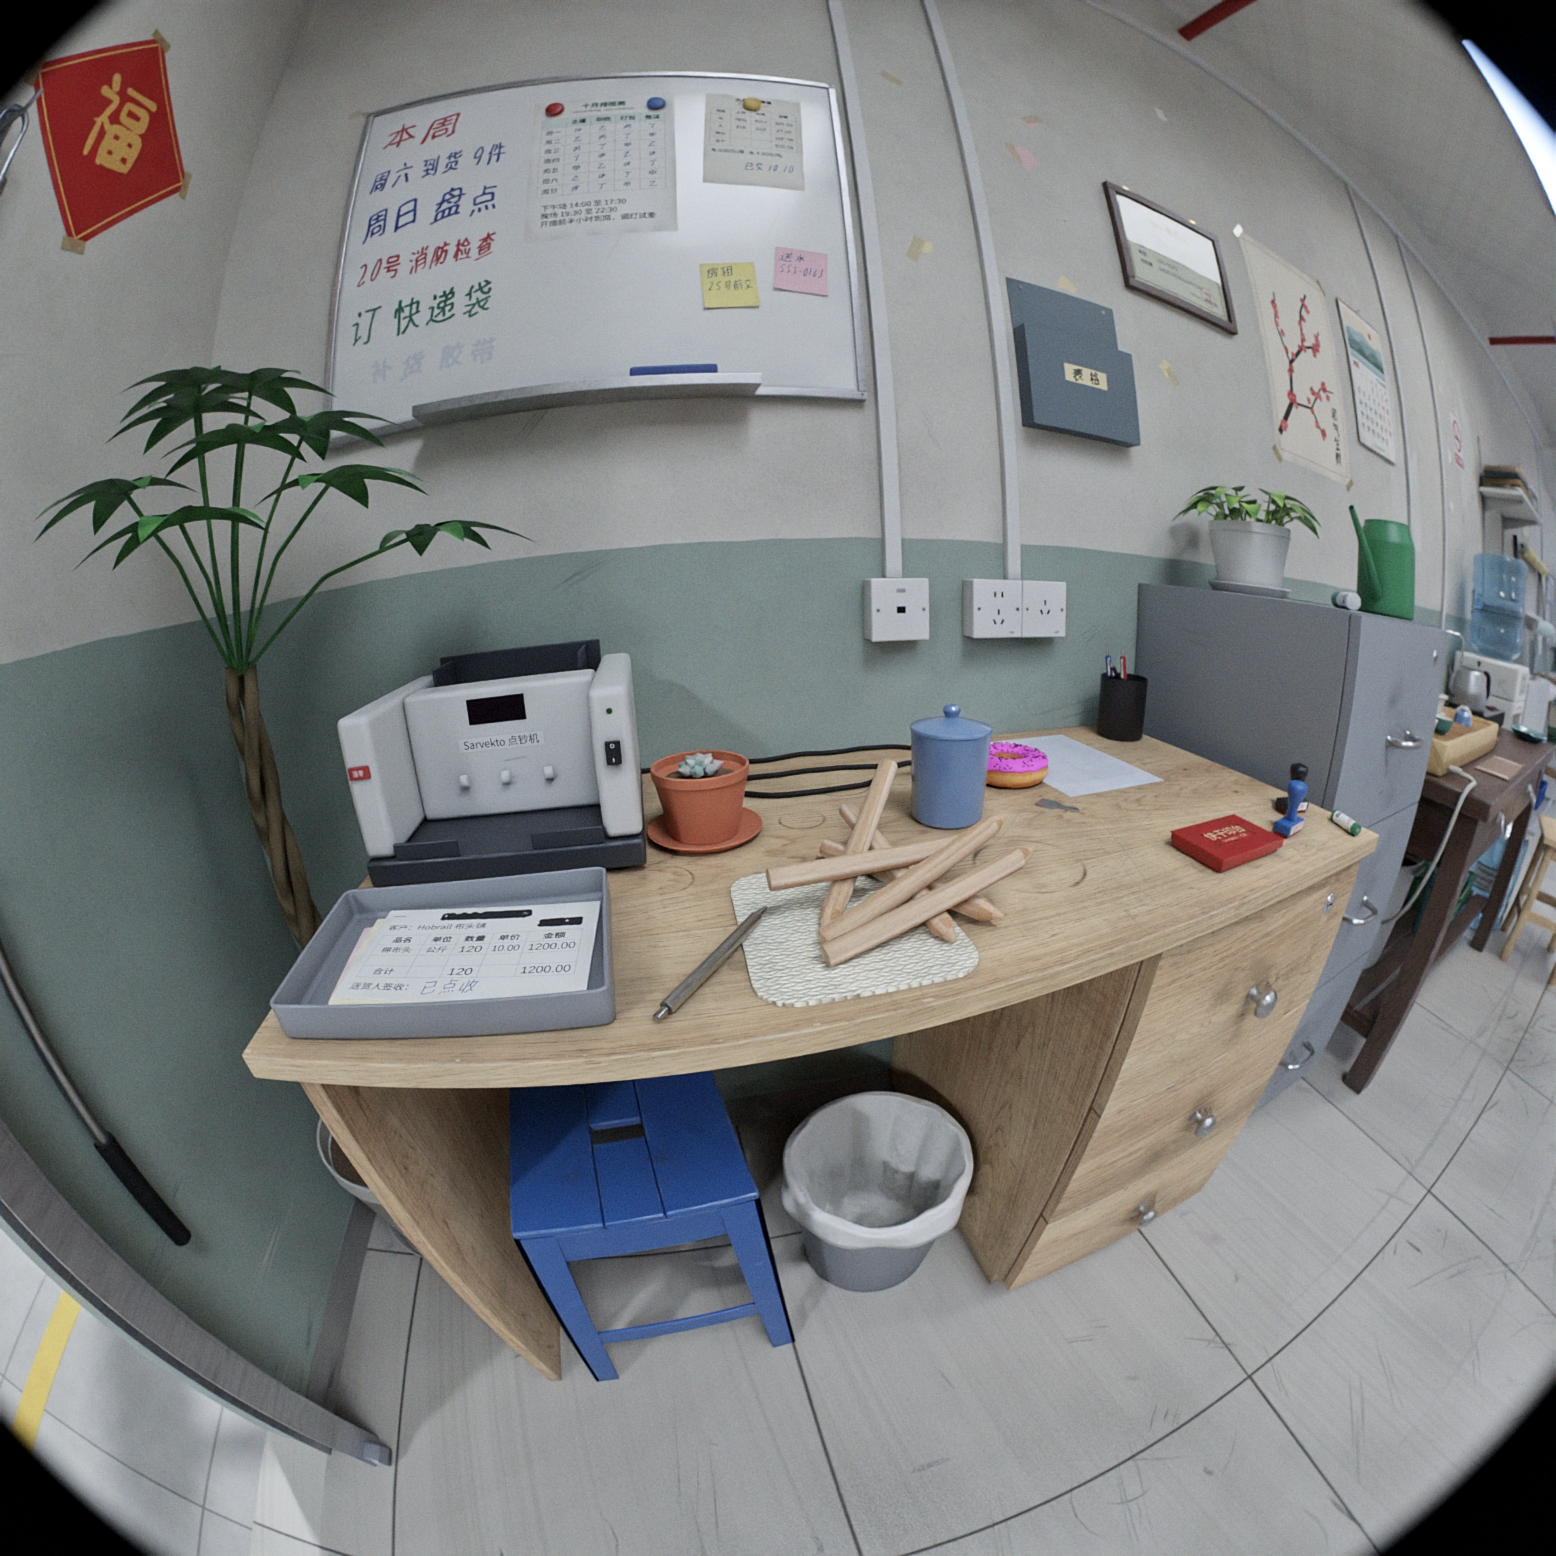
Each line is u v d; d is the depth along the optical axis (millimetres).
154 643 509
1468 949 1003
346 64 364
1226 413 858
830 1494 368
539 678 587
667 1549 280
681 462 735
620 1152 554
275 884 583
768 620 819
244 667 524
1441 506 1109
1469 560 1236
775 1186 927
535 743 587
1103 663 945
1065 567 881
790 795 714
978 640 887
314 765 740
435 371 618
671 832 608
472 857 511
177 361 444
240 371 543
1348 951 720
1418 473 1040
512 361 638
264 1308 385
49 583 311
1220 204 708
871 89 574
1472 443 1102
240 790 708
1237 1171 739
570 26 443
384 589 700
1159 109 612
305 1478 228
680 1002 365
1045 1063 582
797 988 378
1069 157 652
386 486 660
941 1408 481
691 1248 799
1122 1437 353
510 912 462
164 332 395
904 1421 470
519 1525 281
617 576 763
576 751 598
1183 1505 202
